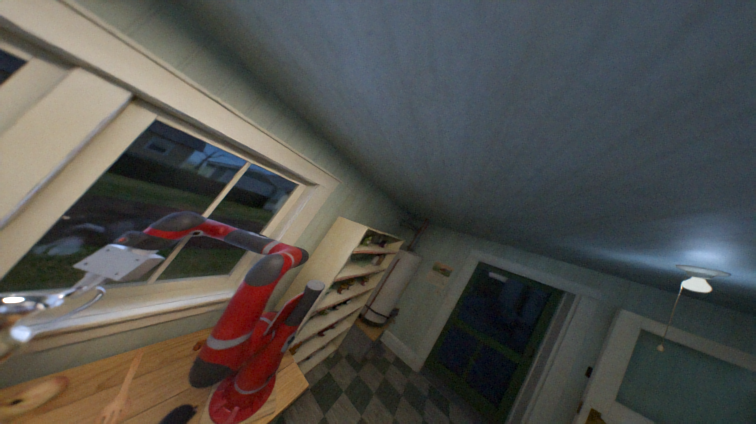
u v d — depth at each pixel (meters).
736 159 0.277
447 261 2.100
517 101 0.314
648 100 0.246
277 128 0.647
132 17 0.352
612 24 0.193
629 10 0.180
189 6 0.371
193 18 0.399
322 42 0.340
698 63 0.197
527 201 0.684
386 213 1.769
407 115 0.455
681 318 1.195
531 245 1.426
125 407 0.449
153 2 0.361
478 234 1.836
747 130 0.238
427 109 0.410
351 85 0.423
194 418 0.480
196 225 0.521
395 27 0.271
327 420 1.082
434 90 0.354
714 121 0.242
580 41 0.214
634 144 0.313
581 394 1.252
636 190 0.419
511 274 1.868
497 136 0.413
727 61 0.189
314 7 0.285
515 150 0.436
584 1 0.185
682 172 0.332
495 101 0.329
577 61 0.233
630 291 1.349
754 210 0.356
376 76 0.372
